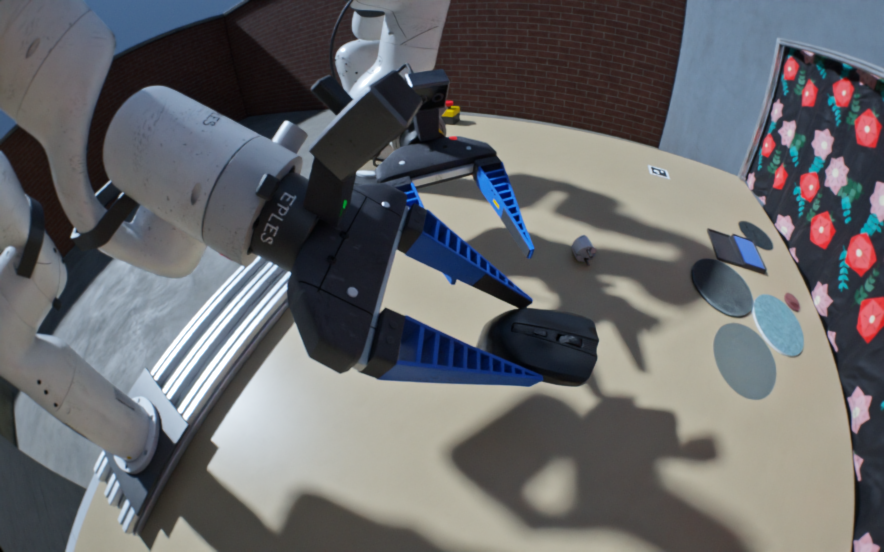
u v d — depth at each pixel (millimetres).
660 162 847
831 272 358
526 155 838
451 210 640
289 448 299
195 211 119
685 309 433
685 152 1926
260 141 139
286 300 455
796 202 520
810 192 459
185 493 222
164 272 163
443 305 461
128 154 93
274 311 431
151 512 181
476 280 253
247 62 4006
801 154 478
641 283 479
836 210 351
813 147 418
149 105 95
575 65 2641
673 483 250
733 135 1127
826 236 391
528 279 494
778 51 462
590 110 2909
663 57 2173
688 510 221
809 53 338
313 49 3514
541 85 2941
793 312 397
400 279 501
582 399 345
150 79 2664
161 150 102
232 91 4373
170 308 1360
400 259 536
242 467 270
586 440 307
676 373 355
